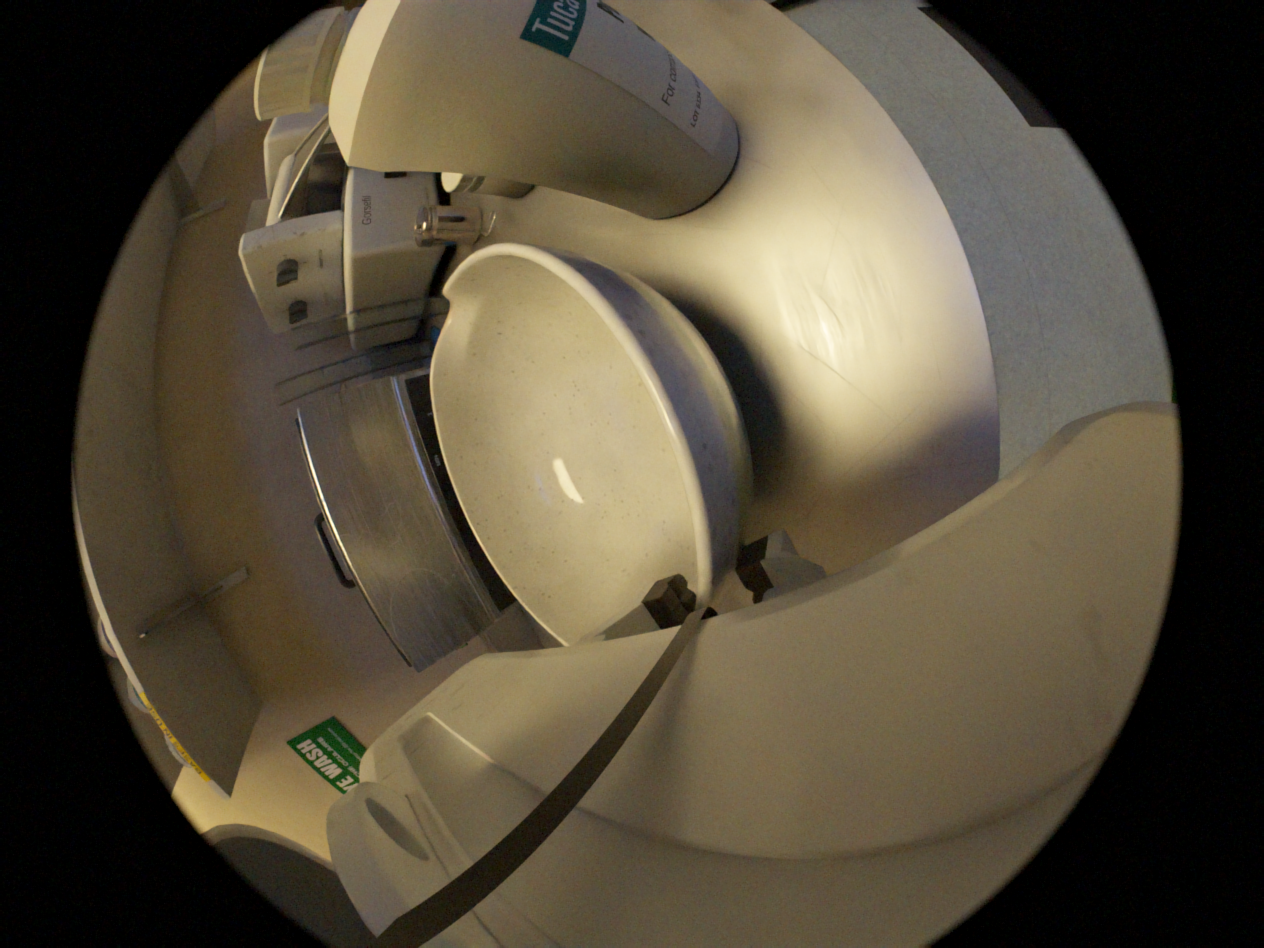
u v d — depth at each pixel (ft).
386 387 0.721
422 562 0.770
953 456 0.246
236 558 0.668
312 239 0.479
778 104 0.182
